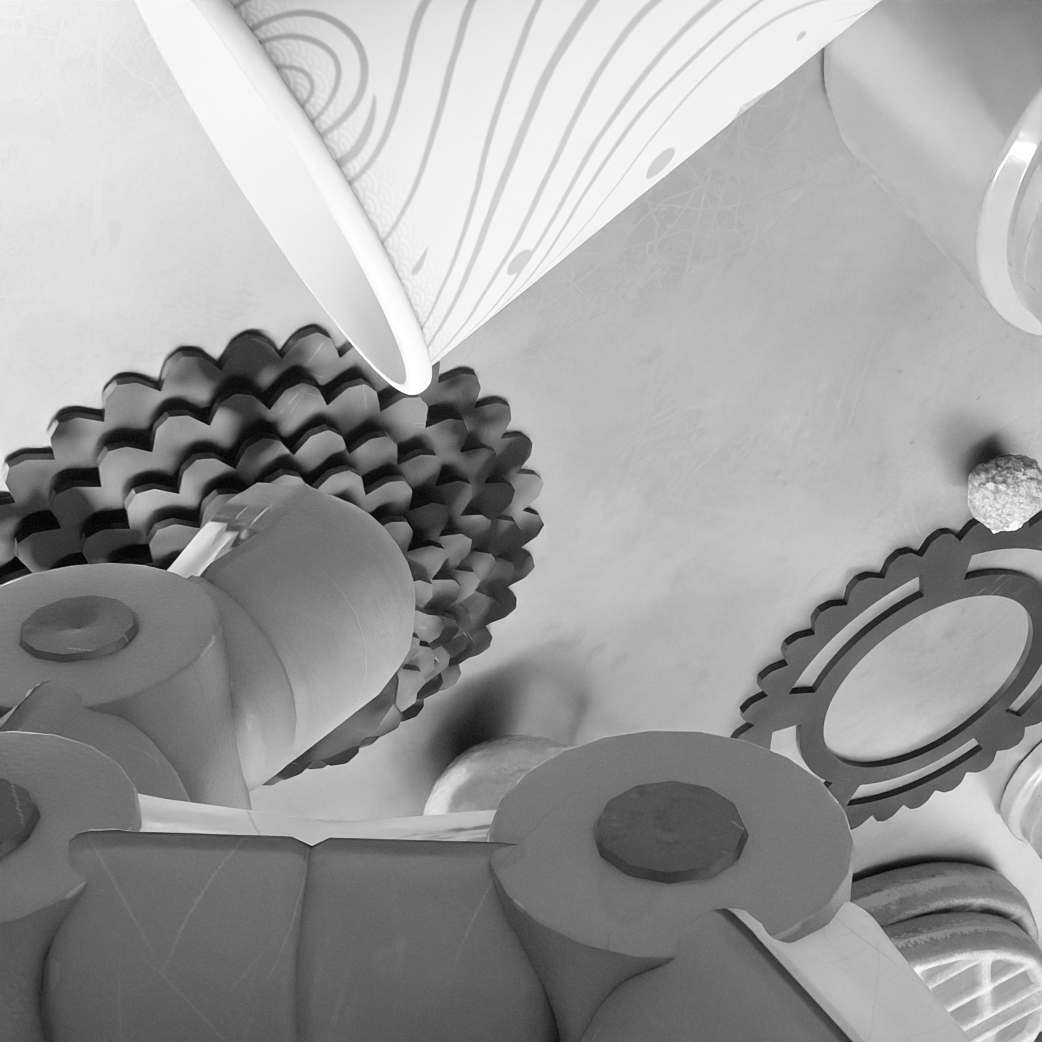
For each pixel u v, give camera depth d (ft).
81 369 1.109
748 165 1.222
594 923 0.269
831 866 0.280
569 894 0.274
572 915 0.270
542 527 1.387
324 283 1.031
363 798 1.548
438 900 0.278
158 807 0.303
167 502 1.162
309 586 0.432
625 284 1.252
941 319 1.423
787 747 1.789
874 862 2.051
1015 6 1.034
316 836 0.300
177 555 1.177
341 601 0.437
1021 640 1.835
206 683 0.396
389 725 1.302
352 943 0.276
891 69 1.106
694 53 0.877
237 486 1.178
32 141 0.988
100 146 1.008
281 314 1.144
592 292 1.244
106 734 0.375
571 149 0.864
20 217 1.018
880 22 1.108
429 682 1.412
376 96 0.806
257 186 1.027
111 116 0.998
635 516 1.435
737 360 1.356
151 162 1.028
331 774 1.505
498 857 0.281
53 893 0.277
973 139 1.053
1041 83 1.013
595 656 1.545
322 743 1.267
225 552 0.438
